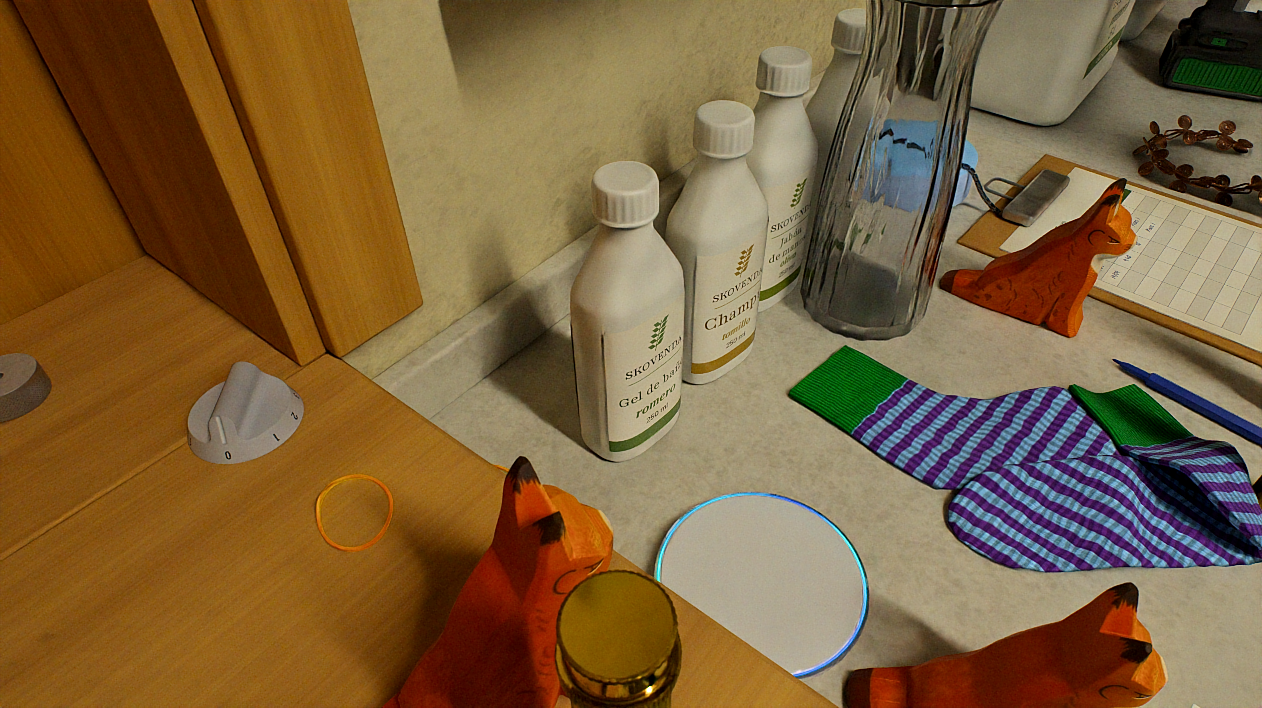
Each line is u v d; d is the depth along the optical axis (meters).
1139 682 0.257
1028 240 0.569
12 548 0.312
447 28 0.368
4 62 0.370
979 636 0.356
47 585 0.299
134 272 0.442
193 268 0.410
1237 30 0.788
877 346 0.496
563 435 0.446
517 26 0.401
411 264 0.395
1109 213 0.441
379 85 0.353
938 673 0.314
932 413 0.448
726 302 0.433
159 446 0.349
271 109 0.303
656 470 0.427
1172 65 0.826
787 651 0.344
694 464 0.429
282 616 0.289
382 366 0.429
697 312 0.430
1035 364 0.482
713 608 0.359
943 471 0.418
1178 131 0.733
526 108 0.432
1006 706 0.288
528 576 0.212
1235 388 0.465
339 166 0.338
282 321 0.364
